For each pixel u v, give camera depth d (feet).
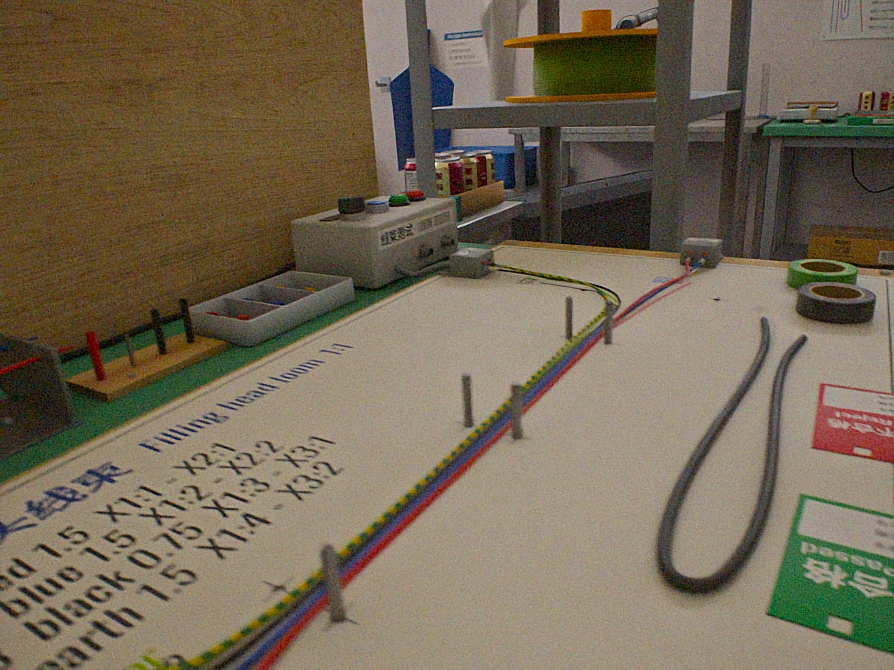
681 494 1.035
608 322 1.655
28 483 1.197
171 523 1.063
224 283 2.484
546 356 1.627
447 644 0.800
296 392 1.513
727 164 4.122
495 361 1.616
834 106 9.516
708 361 1.542
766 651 0.755
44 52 1.813
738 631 0.787
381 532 1.016
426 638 0.811
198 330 2.071
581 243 7.272
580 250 2.609
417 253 2.609
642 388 1.430
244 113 2.452
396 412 1.392
